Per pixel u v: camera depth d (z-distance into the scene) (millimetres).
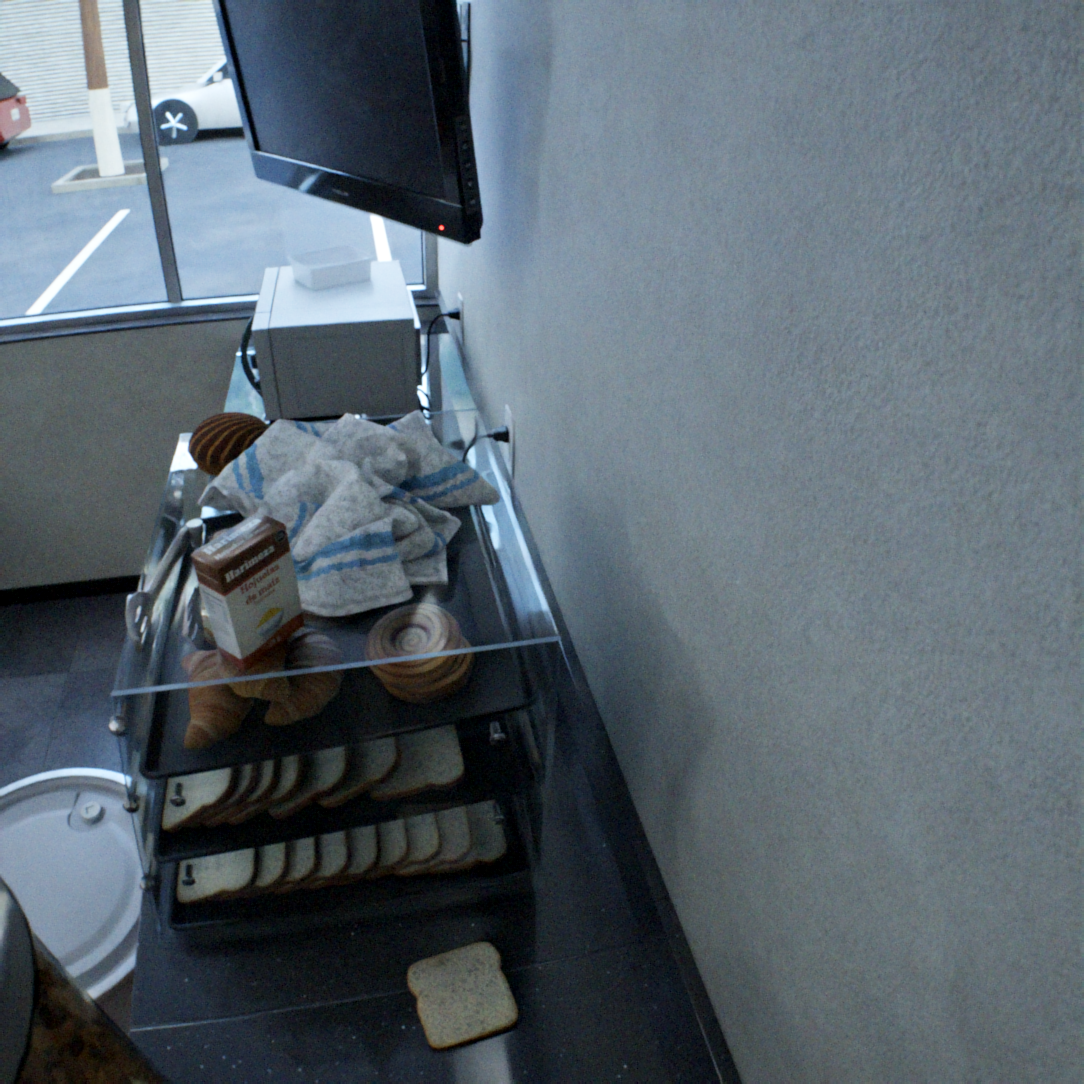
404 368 1806
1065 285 281
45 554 2559
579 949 886
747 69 490
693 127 582
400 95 1141
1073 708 300
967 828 370
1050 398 297
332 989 824
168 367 2310
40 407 2261
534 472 1306
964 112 316
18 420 2262
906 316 379
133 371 2285
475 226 1217
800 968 556
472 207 1189
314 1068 750
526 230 1174
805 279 464
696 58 559
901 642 414
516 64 1121
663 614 778
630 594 874
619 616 924
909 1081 422
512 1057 779
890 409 402
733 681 633
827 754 500
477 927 901
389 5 1044
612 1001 836
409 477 800
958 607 367
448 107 1075
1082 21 246
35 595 2628
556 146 961
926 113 339
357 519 707
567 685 1145
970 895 369
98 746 2171
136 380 2304
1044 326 295
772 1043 612
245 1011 791
